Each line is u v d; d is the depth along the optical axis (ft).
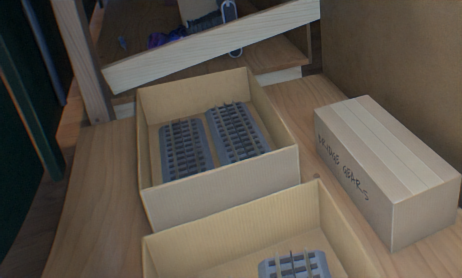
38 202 2.588
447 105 1.863
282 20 3.139
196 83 2.666
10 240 2.130
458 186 1.739
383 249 1.723
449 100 1.841
